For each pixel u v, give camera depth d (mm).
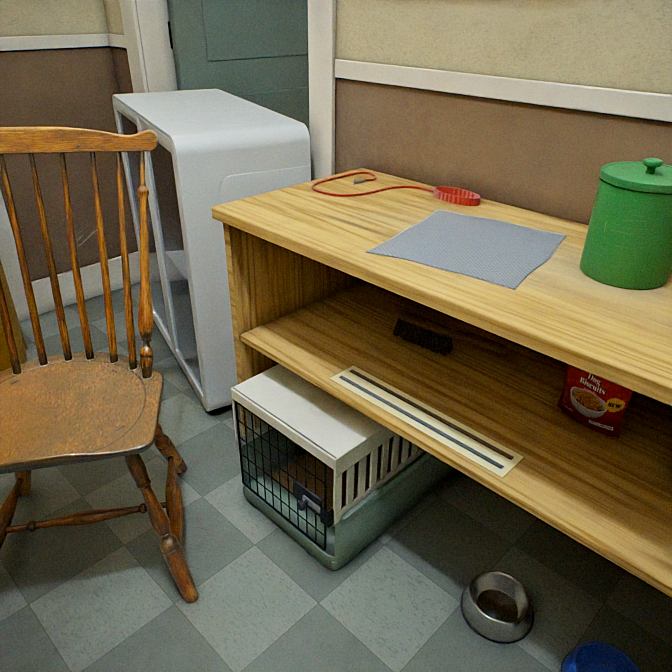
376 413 1187
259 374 1480
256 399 1389
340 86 1570
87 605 1319
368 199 1363
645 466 1063
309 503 1331
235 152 1539
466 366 1341
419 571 1406
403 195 1393
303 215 1260
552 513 964
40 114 2225
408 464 1464
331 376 1299
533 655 1232
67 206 1323
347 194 1376
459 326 1502
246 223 1231
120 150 1306
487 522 1538
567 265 1042
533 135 1246
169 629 1272
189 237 1582
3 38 2049
